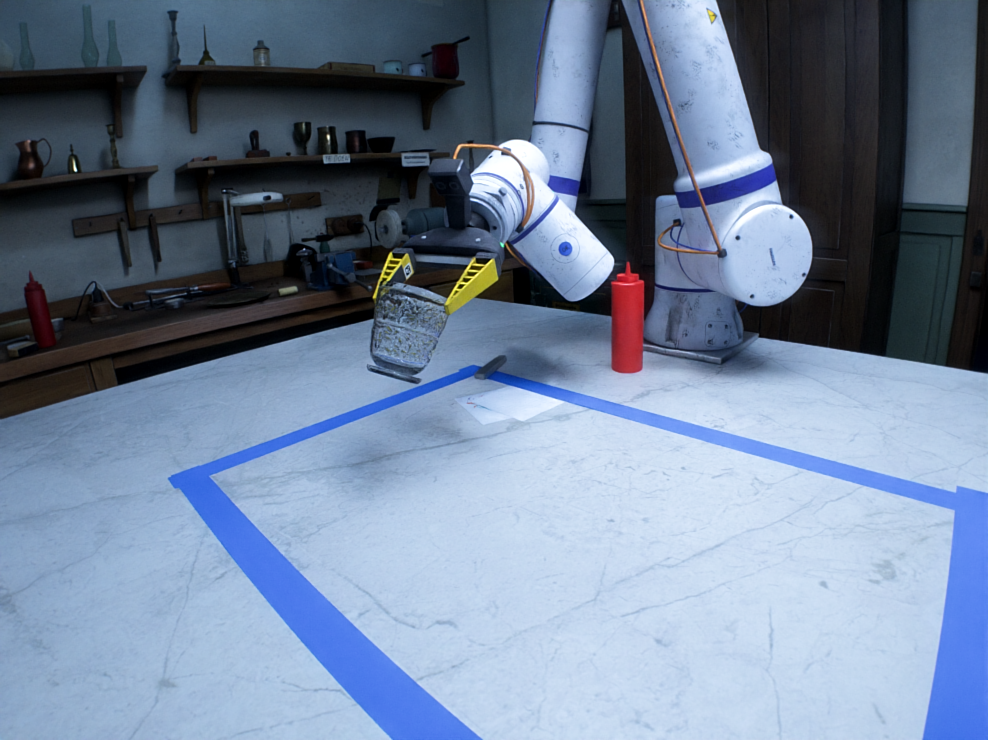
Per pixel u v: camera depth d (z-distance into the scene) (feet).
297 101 7.021
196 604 1.373
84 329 4.697
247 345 7.213
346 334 4.327
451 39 8.524
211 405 2.909
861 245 4.310
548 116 2.821
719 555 1.489
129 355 4.451
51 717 0.960
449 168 2.006
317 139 7.343
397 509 1.837
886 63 4.088
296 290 5.621
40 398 3.931
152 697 1.053
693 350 3.234
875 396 2.477
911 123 4.960
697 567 1.449
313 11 6.864
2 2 4.373
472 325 4.359
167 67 5.770
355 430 2.498
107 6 5.108
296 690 1.106
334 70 6.553
